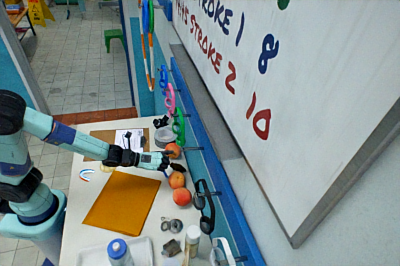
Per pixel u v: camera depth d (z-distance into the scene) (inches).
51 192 41.43
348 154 9.94
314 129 11.66
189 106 36.02
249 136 18.57
